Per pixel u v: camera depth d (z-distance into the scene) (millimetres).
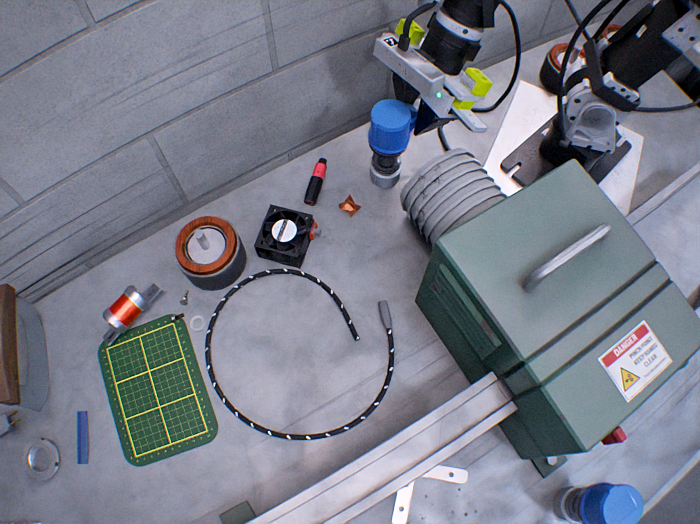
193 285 686
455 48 550
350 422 611
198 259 649
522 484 583
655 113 809
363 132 782
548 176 530
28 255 707
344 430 606
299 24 649
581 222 509
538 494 578
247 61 656
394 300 677
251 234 715
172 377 634
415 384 634
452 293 519
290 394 630
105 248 812
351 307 674
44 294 808
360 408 623
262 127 792
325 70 758
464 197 592
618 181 738
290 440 608
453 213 598
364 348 653
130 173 705
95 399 624
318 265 697
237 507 571
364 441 607
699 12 424
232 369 642
